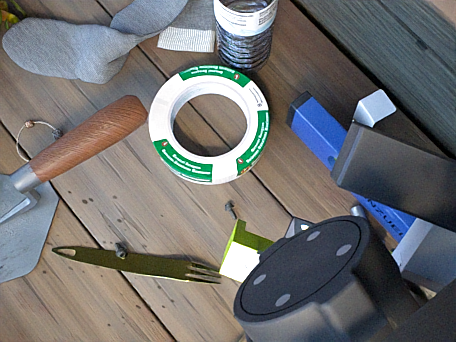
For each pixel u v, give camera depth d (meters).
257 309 0.192
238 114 0.549
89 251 0.511
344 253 0.188
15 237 0.514
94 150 0.473
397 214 0.469
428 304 0.162
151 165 0.535
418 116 0.557
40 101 0.552
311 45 0.569
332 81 0.558
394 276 0.188
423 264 0.257
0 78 0.559
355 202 0.525
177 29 0.564
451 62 0.455
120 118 0.470
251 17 0.443
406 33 0.478
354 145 0.235
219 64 0.563
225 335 0.493
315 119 0.492
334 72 0.561
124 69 0.561
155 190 0.528
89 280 0.506
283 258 0.217
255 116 0.522
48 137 0.542
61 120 0.547
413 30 0.467
